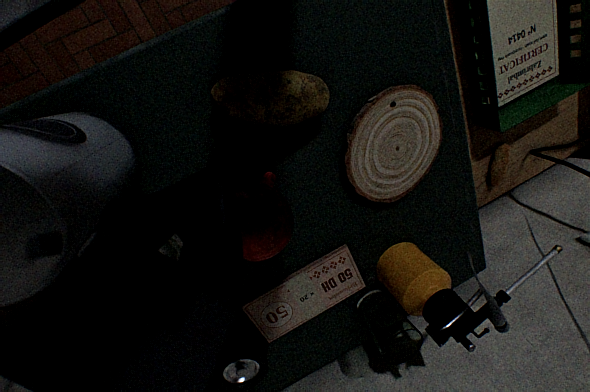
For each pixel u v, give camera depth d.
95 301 0.054
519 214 0.552
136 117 0.244
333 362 0.454
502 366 0.360
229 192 0.148
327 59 0.270
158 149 0.257
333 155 0.306
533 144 0.569
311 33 0.259
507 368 0.356
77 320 0.051
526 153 0.572
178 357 0.057
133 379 0.051
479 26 0.414
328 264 0.344
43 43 0.910
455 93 0.320
